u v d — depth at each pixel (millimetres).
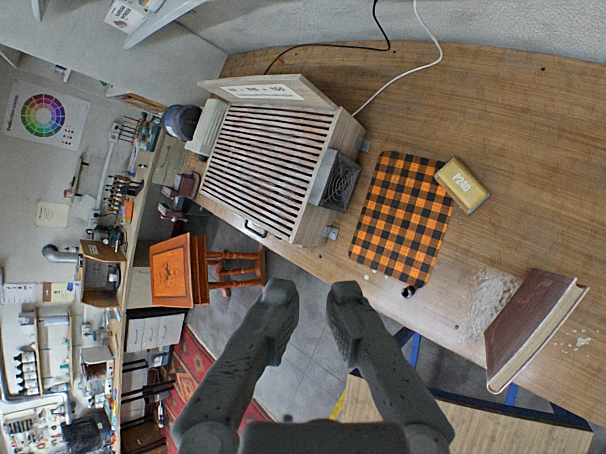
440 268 508
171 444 2796
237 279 2174
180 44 906
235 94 645
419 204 543
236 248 2212
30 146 1417
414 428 68
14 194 1420
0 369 1480
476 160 482
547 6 313
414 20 525
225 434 65
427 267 522
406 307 540
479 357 441
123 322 1958
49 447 1995
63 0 536
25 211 1518
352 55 673
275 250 762
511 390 917
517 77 432
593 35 308
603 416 288
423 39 583
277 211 598
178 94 997
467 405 446
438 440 64
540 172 407
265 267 1947
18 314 1574
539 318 235
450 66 517
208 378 87
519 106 432
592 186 349
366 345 109
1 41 460
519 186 430
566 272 368
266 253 2008
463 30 485
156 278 1653
